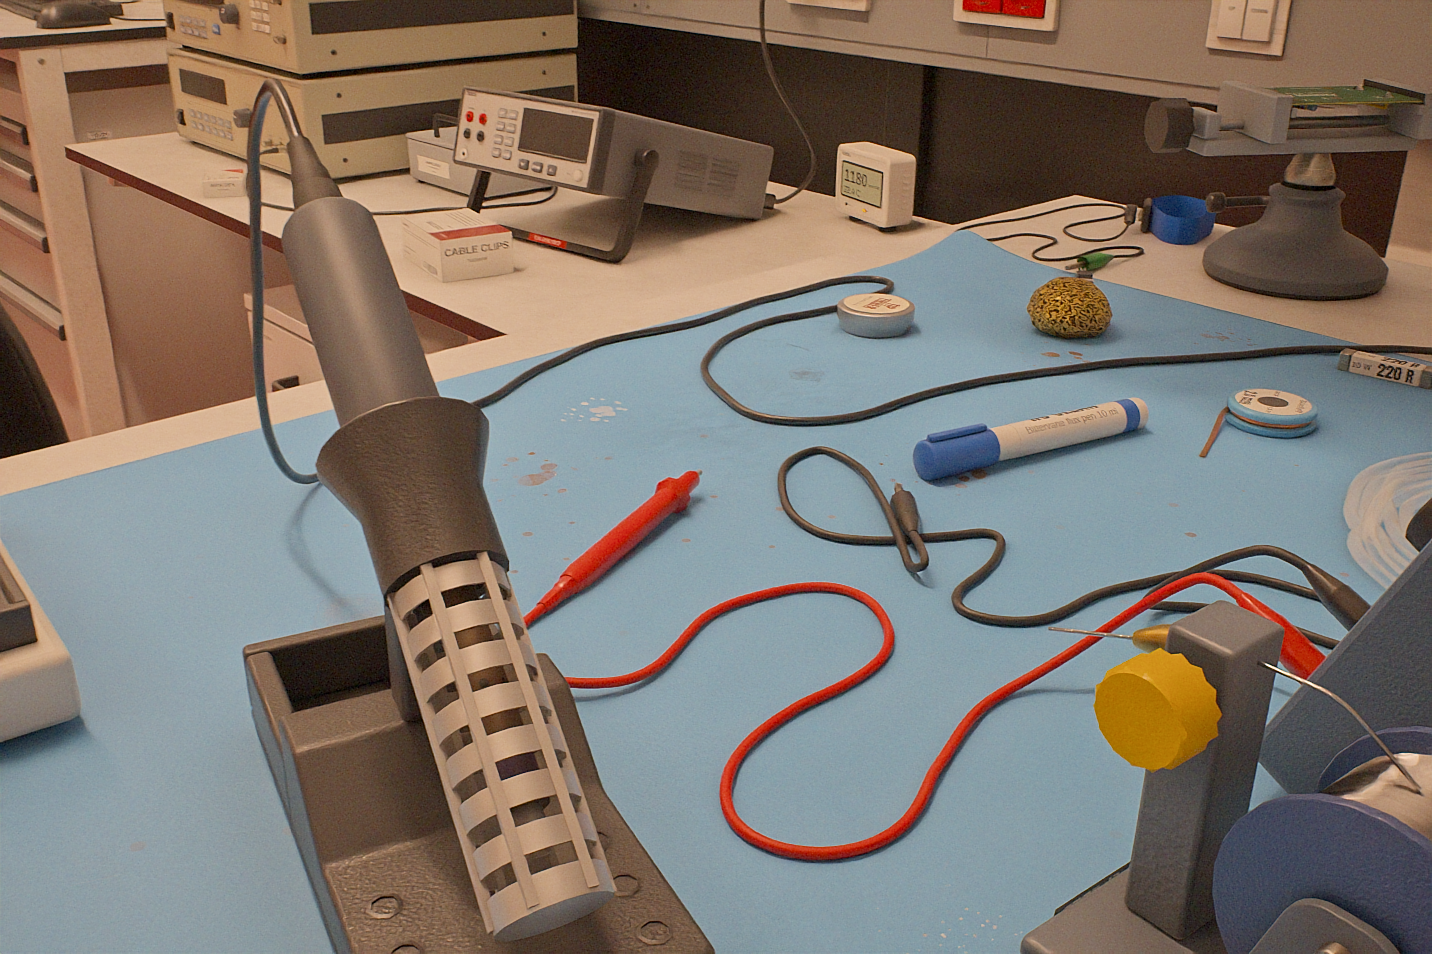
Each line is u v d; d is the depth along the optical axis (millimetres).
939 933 359
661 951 317
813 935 358
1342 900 287
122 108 2295
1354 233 1397
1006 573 540
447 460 331
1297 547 562
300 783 351
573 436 665
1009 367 759
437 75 1903
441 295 1397
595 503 596
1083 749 434
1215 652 311
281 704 401
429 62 1946
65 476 623
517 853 288
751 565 545
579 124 1461
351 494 332
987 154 1730
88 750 430
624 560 548
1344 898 287
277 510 588
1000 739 438
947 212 1802
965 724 439
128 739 435
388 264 371
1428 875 270
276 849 388
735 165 1622
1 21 2281
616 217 1702
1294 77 1326
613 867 343
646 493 606
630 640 492
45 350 2593
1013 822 401
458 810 301
